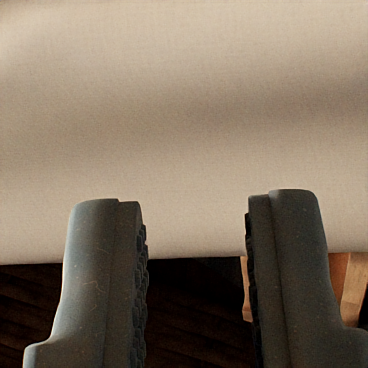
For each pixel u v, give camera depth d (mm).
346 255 320
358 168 215
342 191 221
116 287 139
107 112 202
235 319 707
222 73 182
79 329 132
